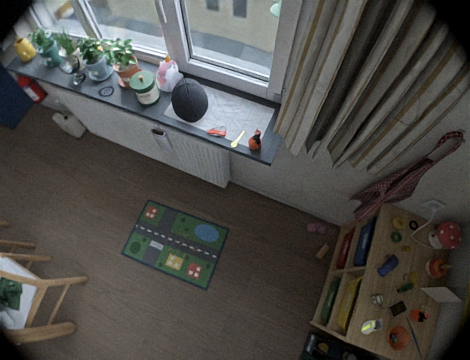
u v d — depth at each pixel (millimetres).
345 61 585
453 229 1008
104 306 1580
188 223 1794
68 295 1603
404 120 615
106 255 1714
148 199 1869
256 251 1718
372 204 1122
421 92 529
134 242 1743
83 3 1043
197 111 1028
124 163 2000
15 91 2040
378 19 474
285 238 1750
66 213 1838
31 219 1819
